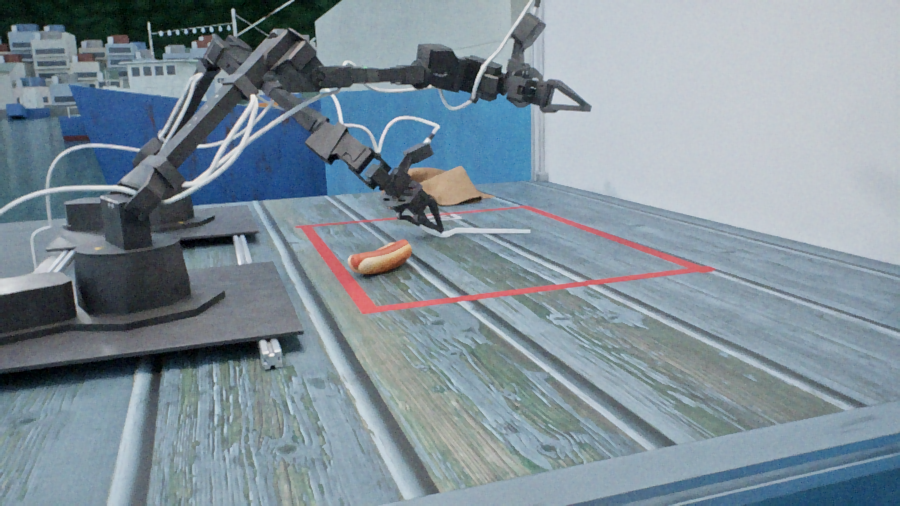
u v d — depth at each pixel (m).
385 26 4.537
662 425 0.633
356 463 0.587
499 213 1.726
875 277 1.070
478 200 1.905
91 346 0.808
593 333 0.873
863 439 0.663
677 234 1.419
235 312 0.916
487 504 0.554
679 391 0.701
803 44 1.264
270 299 0.969
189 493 0.551
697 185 1.577
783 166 1.336
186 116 1.510
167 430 0.657
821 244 1.271
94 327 0.860
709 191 1.541
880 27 1.119
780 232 1.360
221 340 0.814
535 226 1.551
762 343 0.820
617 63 1.829
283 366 0.802
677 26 1.588
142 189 0.895
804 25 1.258
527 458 0.585
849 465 0.678
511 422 0.649
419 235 1.499
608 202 1.829
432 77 1.168
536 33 1.179
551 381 0.736
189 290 0.972
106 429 0.664
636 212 1.675
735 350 0.802
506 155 2.798
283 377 0.771
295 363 0.810
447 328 0.910
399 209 1.482
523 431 0.631
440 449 0.605
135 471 0.587
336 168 7.131
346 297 1.064
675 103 1.622
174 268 0.933
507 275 1.156
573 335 0.869
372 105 5.158
